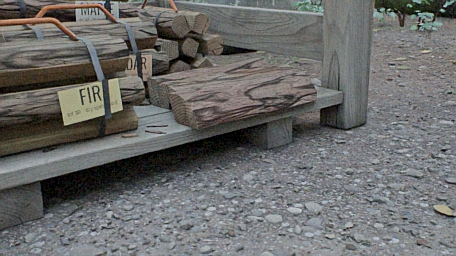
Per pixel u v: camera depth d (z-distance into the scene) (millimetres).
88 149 995
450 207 988
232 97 1169
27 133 978
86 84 996
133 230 925
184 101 1111
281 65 1410
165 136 1077
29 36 1176
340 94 1388
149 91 1292
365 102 1444
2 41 1158
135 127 1097
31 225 941
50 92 954
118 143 1025
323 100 1352
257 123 1227
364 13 1360
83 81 1057
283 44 1566
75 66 997
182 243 874
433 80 1979
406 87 1883
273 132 1280
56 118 970
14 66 934
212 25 1804
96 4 1299
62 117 977
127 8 1420
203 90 1152
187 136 1111
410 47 2701
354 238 883
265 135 1275
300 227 922
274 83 1251
